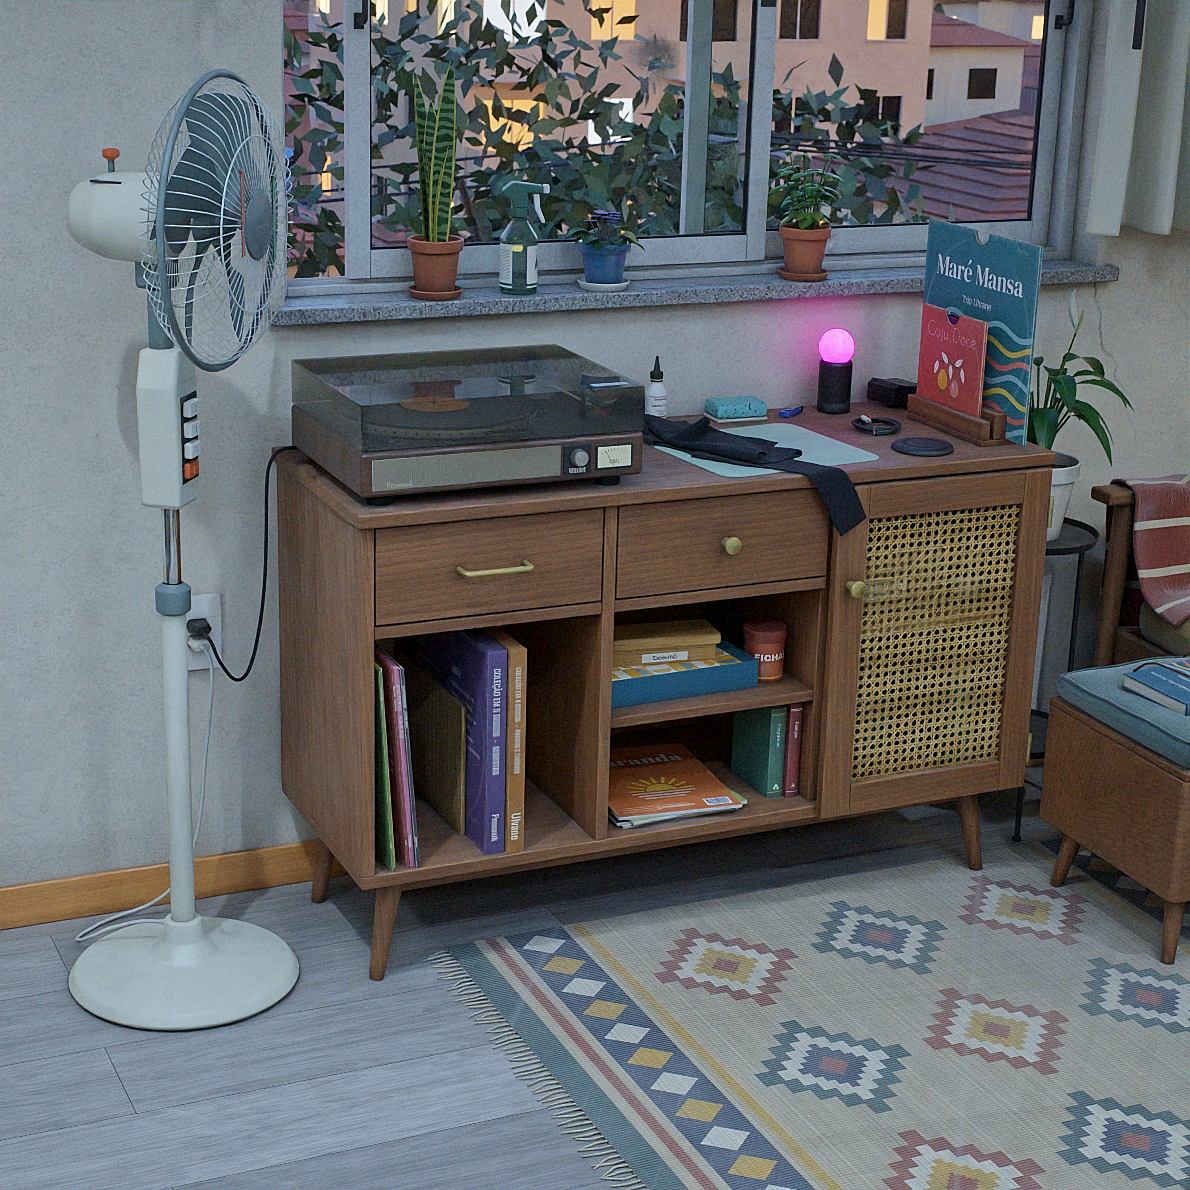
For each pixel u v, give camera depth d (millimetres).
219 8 3194
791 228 3689
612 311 3594
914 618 3559
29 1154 2848
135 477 3341
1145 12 3695
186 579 3421
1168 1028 3245
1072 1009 3292
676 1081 3060
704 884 3682
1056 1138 2947
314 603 3300
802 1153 2894
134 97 3180
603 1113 2974
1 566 3294
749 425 3626
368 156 3434
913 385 3767
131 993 3198
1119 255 3983
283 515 3403
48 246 3189
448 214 3427
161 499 3054
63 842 3461
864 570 3412
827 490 3340
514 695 3246
